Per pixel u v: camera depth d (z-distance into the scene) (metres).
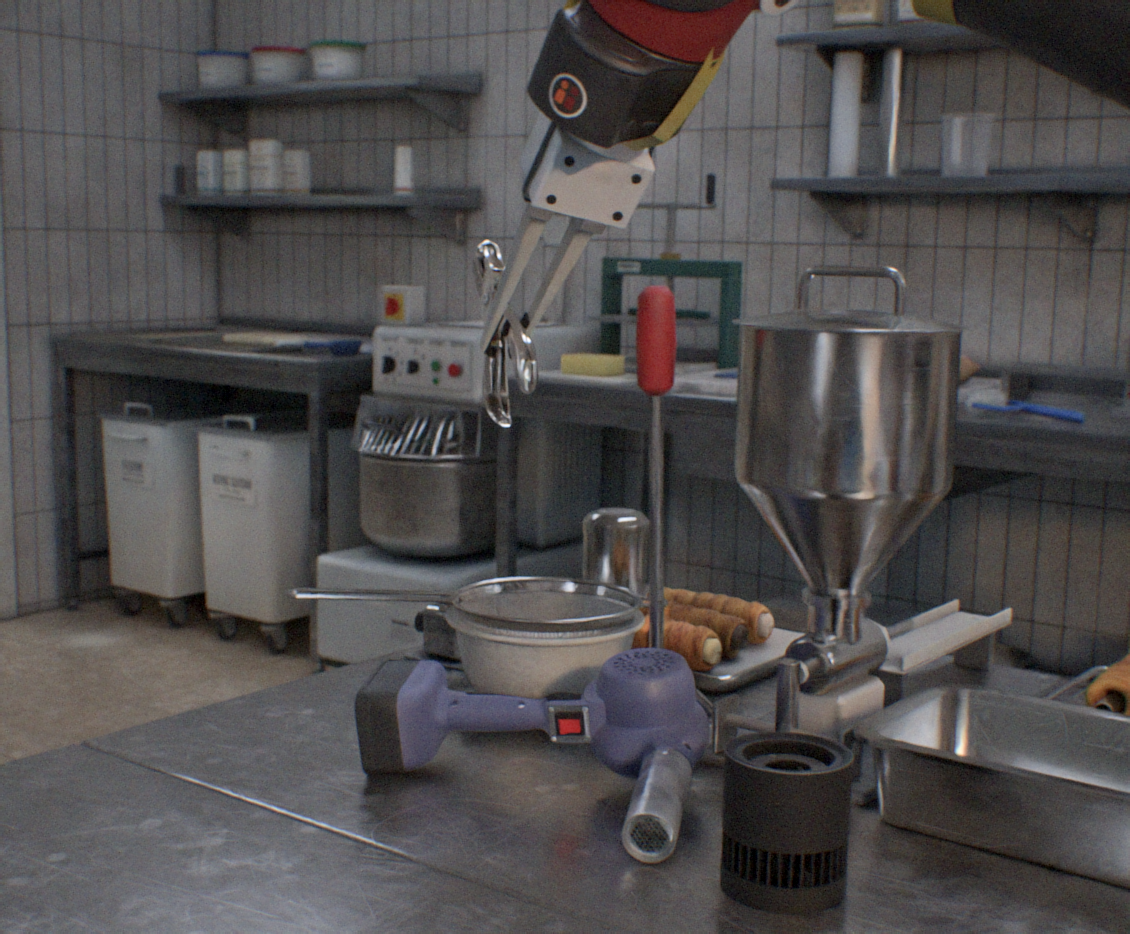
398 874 0.971
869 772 1.145
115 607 5.157
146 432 4.799
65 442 5.006
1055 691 1.320
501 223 4.697
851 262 4.002
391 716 1.121
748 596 4.310
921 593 3.988
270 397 5.422
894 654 1.300
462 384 4.033
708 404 3.482
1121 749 1.102
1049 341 3.708
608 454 4.550
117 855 0.992
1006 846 1.012
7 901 0.921
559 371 3.875
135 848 1.004
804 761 0.961
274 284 5.343
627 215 0.904
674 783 1.029
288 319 5.300
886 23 3.868
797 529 1.144
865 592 1.189
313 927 0.895
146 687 4.264
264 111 5.275
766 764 0.957
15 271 4.873
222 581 4.671
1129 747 1.098
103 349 4.817
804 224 4.072
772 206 4.124
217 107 5.250
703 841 1.034
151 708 4.078
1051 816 0.987
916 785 1.043
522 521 4.332
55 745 3.772
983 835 1.020
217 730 1.244
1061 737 1.128
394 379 4.181
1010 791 1.001
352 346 4.417
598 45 0.798
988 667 1.422
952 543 3.920
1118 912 0.936
